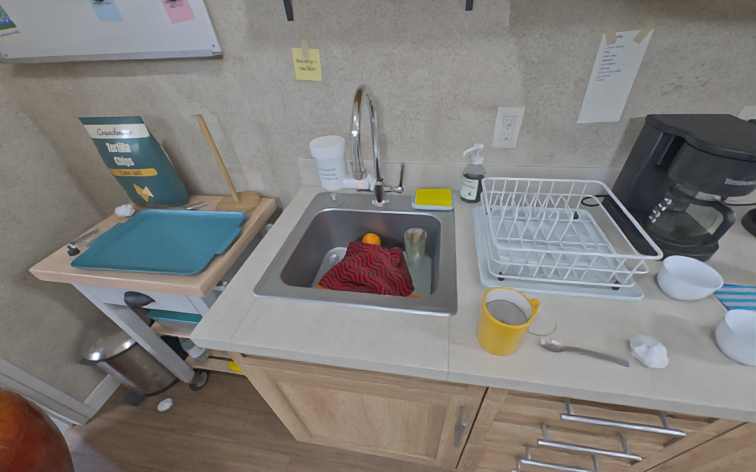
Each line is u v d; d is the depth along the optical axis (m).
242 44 0.786
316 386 0.731
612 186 0.856
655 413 0.562
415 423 0.809
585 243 0.688
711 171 0.545
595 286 0.612
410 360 0.512
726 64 0.654
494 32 0.684
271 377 0.741
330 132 0.907
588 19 0.643
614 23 0.640
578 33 0.661
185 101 0.917
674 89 0.699
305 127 0.909
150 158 0.908
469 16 0.672
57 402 1.182
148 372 1.280
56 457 0.957
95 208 1.280
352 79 0.798
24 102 1.015
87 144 1.089
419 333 0.553
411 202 0.903
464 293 0.621
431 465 1.109
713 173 0.544
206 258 0.806
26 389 1.087
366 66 0.773
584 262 0.665
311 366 0.664
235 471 1.126
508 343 0.476
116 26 0.797
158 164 0.927
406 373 0.525
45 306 1.133
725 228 0.564
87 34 0.823
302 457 1.150
